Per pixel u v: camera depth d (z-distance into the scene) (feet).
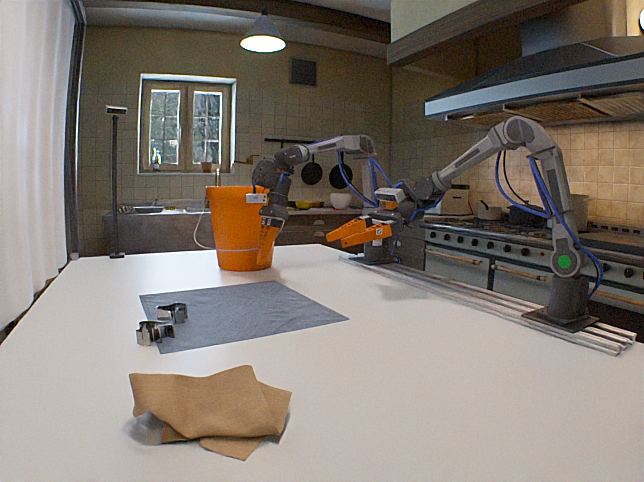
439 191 2.994
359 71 13.089
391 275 3.828
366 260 4.308
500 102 6.882
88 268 3.891
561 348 2.028
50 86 3.135
